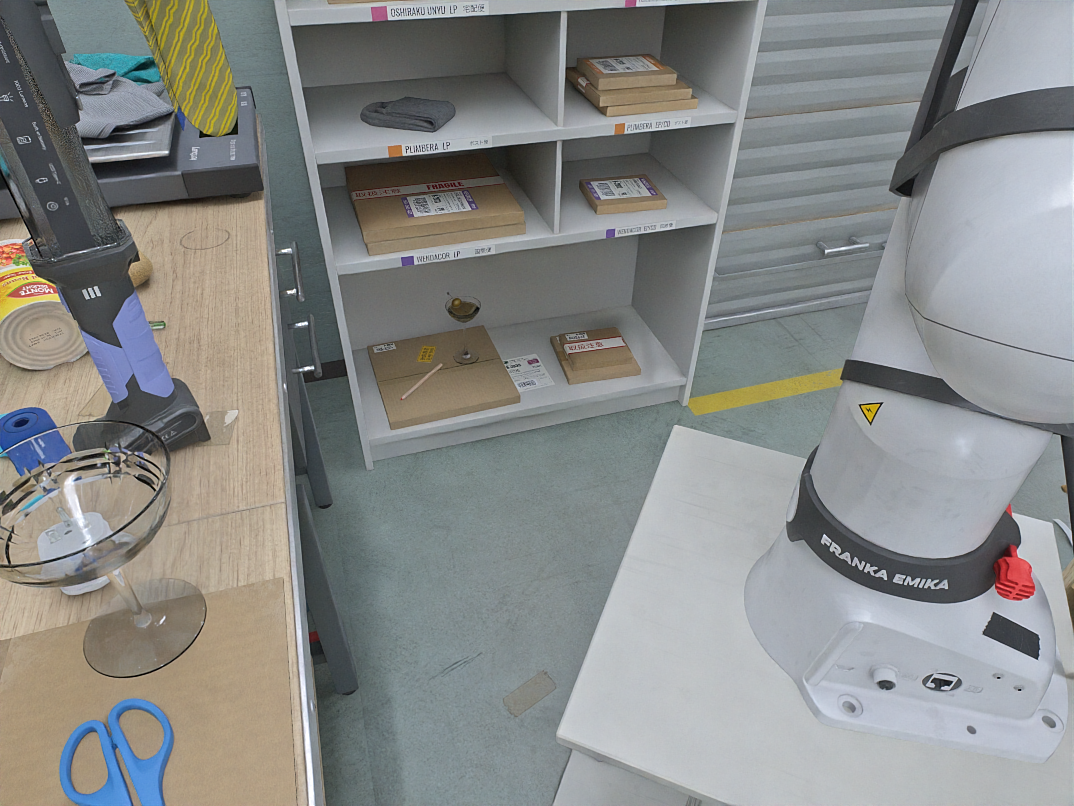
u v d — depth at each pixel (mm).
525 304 2136
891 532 422
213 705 427
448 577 1589
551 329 2147
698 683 514
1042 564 599
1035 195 251
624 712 497
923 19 1905
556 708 1367
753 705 502
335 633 1245
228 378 665
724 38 1514
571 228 1599
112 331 511
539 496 1775
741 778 465
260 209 929
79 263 468
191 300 764
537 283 2103
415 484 1798
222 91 673
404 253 1501
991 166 269
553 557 1635
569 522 1714
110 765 393
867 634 462
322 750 1300
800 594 496
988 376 274
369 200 1563
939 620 450
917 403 390
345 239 1543
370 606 1529
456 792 1249
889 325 412
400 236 1486
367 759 1289
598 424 1980
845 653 480
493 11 1253
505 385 1899
